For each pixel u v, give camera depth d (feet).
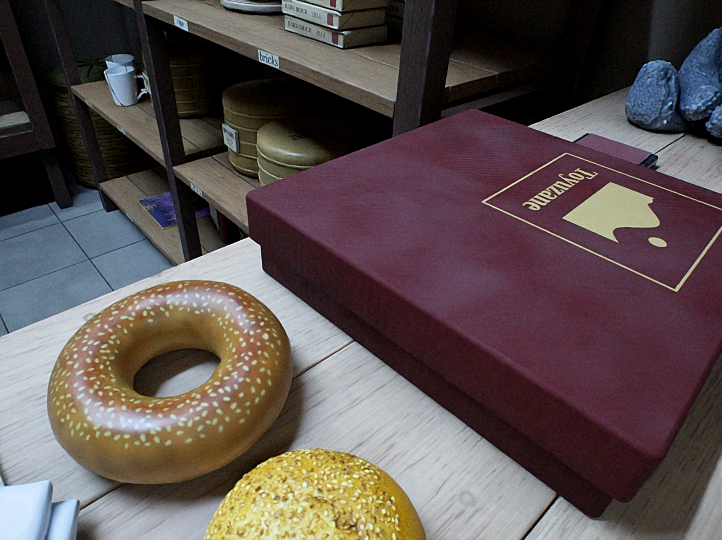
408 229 0.829
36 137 5.589
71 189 6.711
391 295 0.710
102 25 6.875
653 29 2.322
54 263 5.419
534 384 0.585
